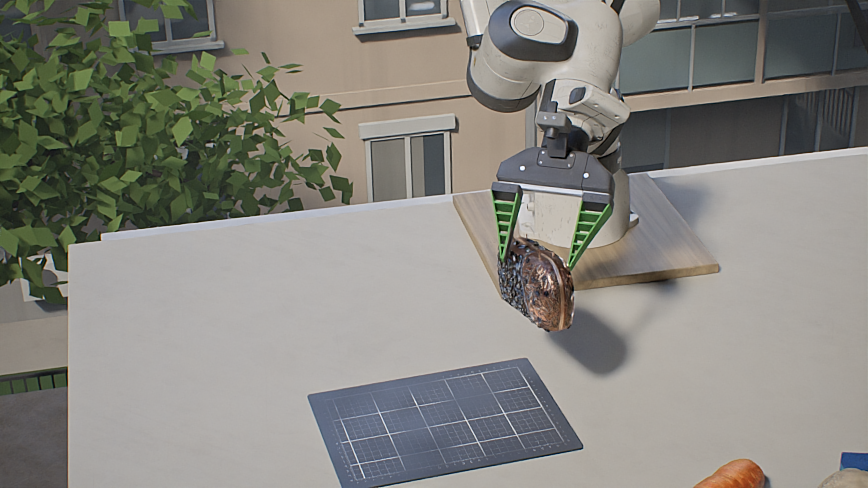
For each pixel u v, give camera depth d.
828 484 1.488
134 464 1.893
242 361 2.098
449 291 2.255
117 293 2.275
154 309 2.230
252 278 2.305
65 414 3.282
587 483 1.835
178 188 11.985
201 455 1.906
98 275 2.326
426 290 2.260
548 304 1.836
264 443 1.925
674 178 2.576
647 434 1.922
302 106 15.299
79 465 1.894
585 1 2.000
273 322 2.189
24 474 3.094
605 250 2.321
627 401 1.988
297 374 2.066
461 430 1.935
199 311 2.222
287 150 14.597
